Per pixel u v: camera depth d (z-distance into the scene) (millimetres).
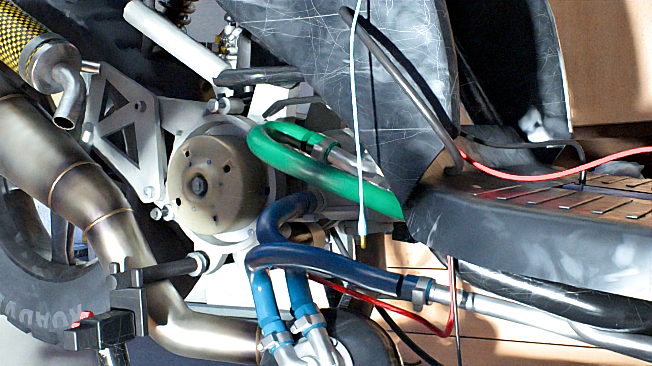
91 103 874
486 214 534
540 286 581
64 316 961
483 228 534
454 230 551
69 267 1016
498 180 652
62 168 814
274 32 634
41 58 806
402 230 938
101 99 865
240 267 808
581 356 1714
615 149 2025
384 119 591
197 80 910
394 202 673
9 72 1030
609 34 1639
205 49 653
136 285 736
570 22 1680
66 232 1022
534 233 514
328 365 676
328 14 603
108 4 916
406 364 1910
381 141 594
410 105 577
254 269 692
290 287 716
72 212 803
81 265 1003
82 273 974
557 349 1741
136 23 678
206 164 757
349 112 609
